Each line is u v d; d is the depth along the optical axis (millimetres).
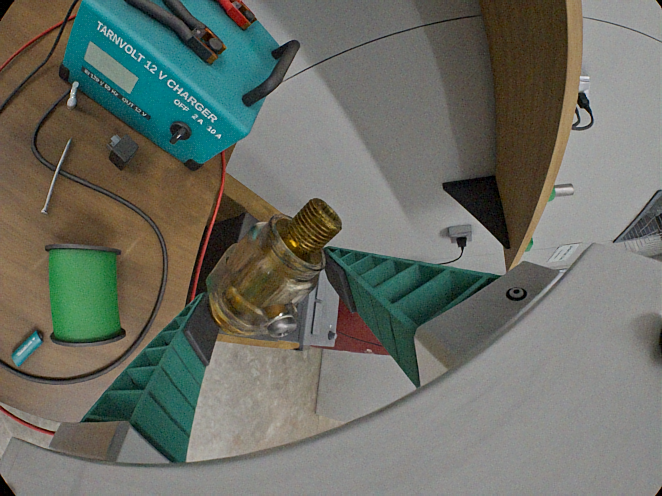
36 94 78
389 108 500
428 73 395
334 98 492
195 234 305
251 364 1393
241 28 219
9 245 79
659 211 427
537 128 231
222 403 1143
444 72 383
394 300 57
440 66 372
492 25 226
